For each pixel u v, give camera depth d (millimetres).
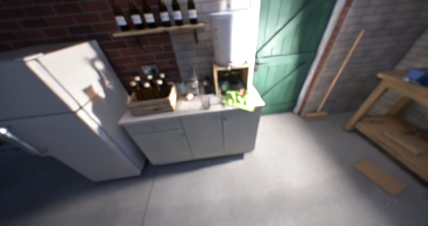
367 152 1613
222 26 948
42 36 1127
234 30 956
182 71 1461
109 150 1213
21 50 992
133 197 1410
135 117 1105
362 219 1138
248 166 1585
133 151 1491
